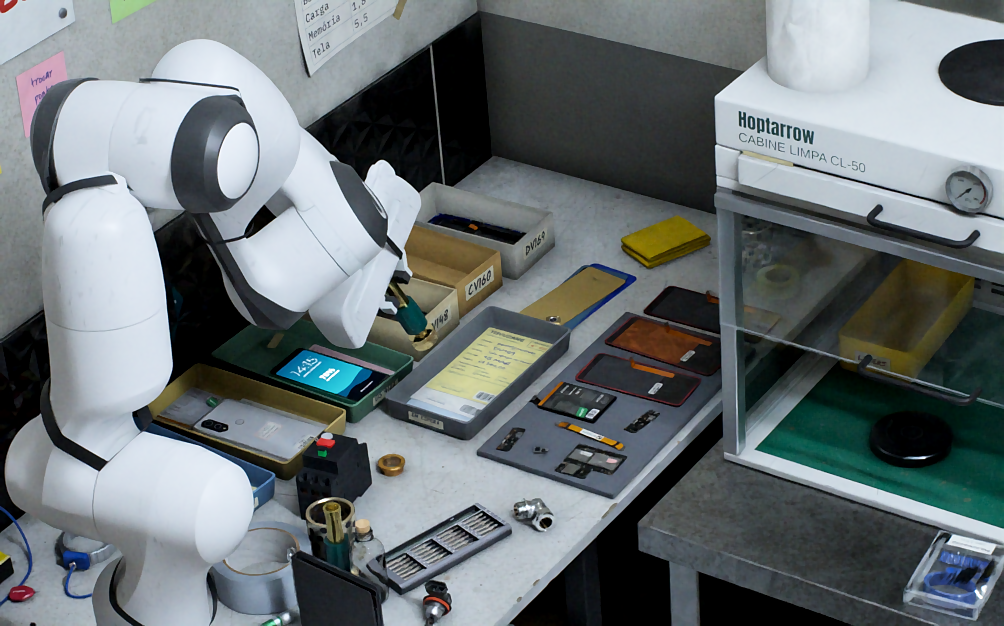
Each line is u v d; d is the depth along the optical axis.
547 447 2.804
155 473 2.170
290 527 2.650
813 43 2.471
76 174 2.126
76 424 2.159
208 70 2.187
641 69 3.198
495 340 3.011
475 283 3.075
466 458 2.812
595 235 3.220
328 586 2.495
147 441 2.206
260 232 2.499
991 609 2.498
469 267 3.149
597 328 3.026
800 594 2.581
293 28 2.987
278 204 2.532
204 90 2.176
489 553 2.657
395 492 2.766
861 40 2.489
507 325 3.031
